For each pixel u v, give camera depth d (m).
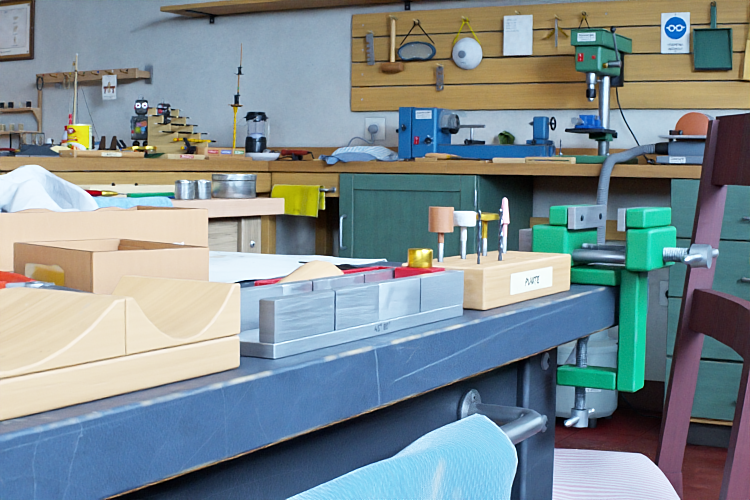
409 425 0.620
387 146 4.528
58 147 3.430
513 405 0.744
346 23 4.588
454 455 0.538
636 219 0.707
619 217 0.712
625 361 0.735
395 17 4.437
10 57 5.490
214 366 0.397
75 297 0.361
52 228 0.780
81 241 0.702
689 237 3.478
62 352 0.333
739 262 3.407
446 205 3.872
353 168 4.028
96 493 0.332
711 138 1.424
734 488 1.091
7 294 0.374
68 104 5.327
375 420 0.588
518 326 0.601
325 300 0.460
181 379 0.382
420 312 0.531
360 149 4.371
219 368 0.400
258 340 0.438
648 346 4.067
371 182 3.997
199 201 1.826
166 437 0.359
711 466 3.285
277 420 0.412
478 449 0.554
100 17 5.208
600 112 3.888
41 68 5.402
